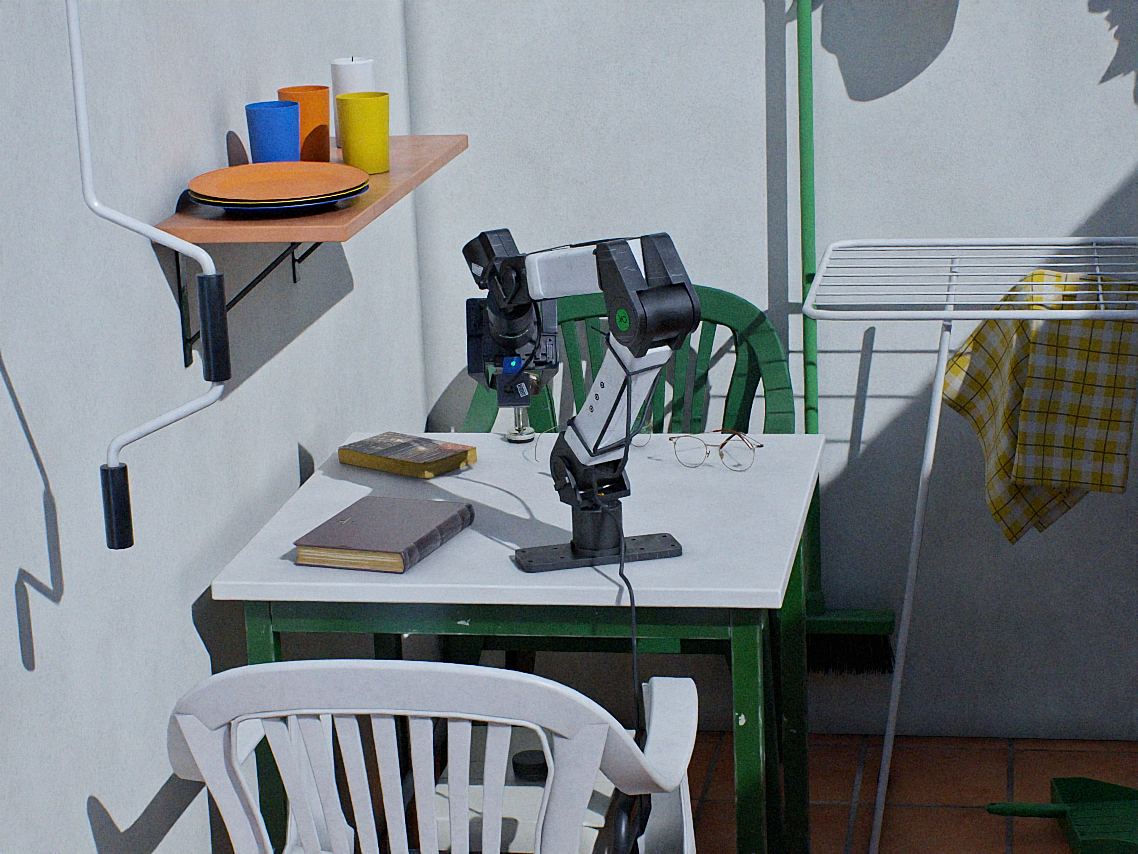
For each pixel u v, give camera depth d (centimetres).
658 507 340.8
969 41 419.1
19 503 268.5
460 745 260.5
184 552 321.3
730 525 331.8
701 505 340.9
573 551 320.5
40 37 273.7
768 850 397.5
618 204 435.8
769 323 424.8
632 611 307.5
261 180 323.4
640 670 457.0
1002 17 417.2
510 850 341.5
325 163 326.3
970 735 449.9
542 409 433.3
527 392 331.5
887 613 441.0
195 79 324.8
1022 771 434.3
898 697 383.4
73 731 284.0
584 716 258.4
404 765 390.9
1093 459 391.3
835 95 424.9
